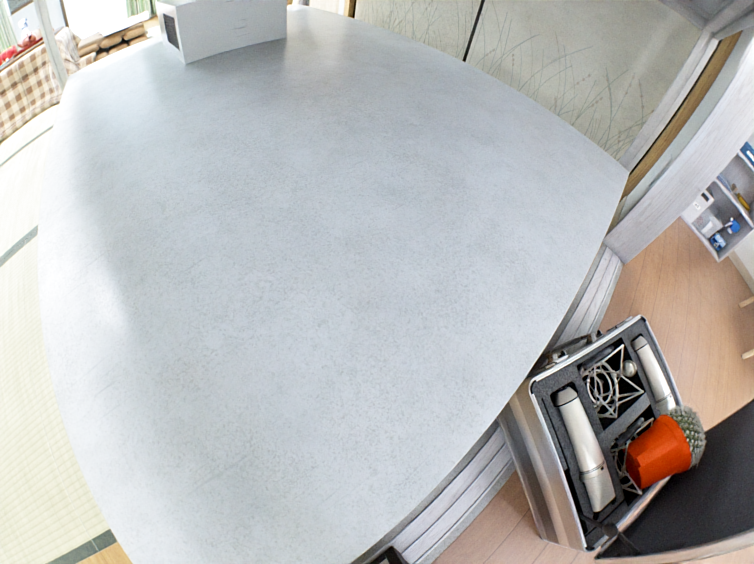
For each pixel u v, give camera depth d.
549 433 0.358
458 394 0.270
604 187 0.542
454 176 0.451
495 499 0.393
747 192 0.802
